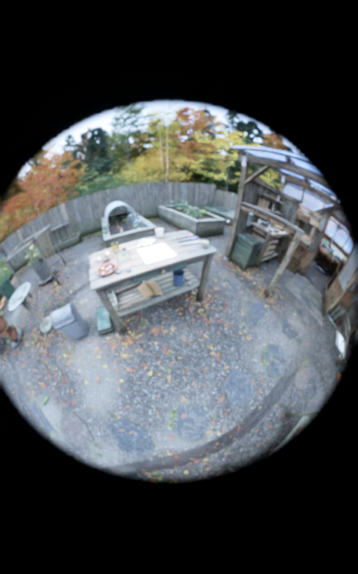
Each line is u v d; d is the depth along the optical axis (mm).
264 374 1049
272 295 1883
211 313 1682
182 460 464
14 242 2102
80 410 771
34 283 2175
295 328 1391
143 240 1269
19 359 927
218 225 3215
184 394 1019
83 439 502
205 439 640
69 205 2773
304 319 1466
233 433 638
